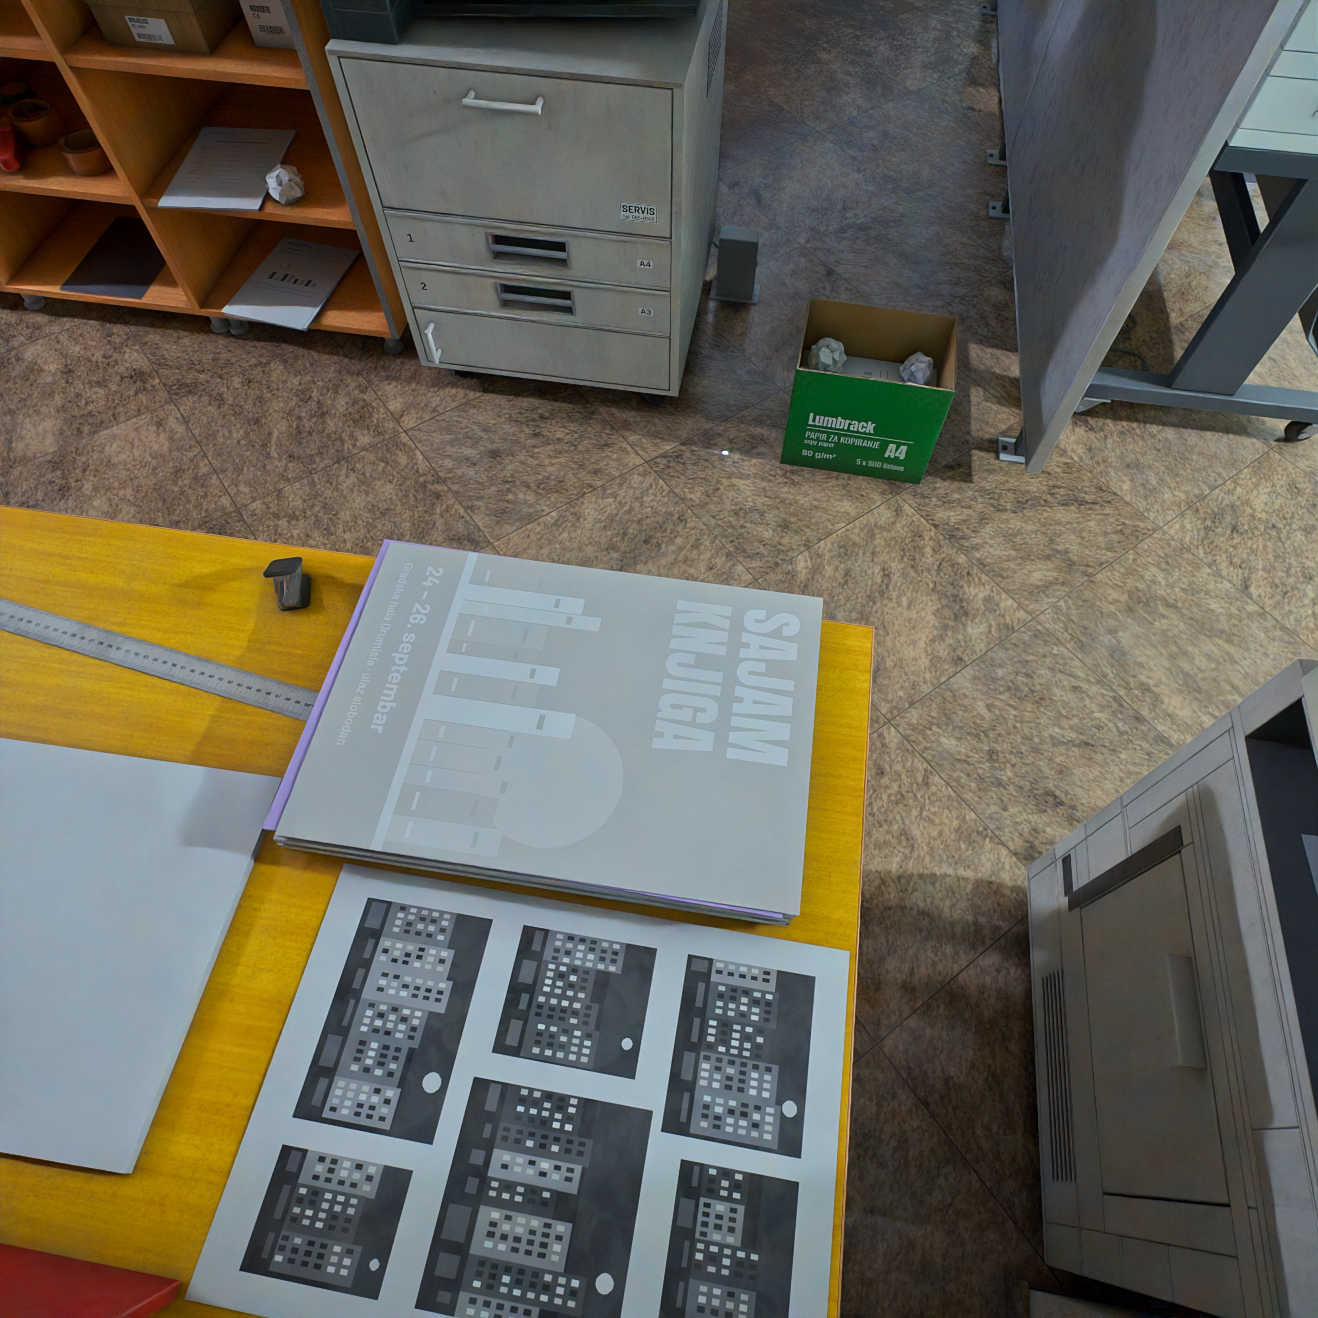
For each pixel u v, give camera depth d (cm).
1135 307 220.1
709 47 158.7
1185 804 95.6
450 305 180.2
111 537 87.4
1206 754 93.0
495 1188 59.3
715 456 193.0
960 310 218.8
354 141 152.6
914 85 273.4
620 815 68.9
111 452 191.9
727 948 67.5
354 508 184.5
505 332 184.0
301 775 70.3
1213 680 165.1
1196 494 188.7
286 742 76.2
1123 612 172.9
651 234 158.8
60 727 76.7
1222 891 86.6
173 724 76.9
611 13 139.7
